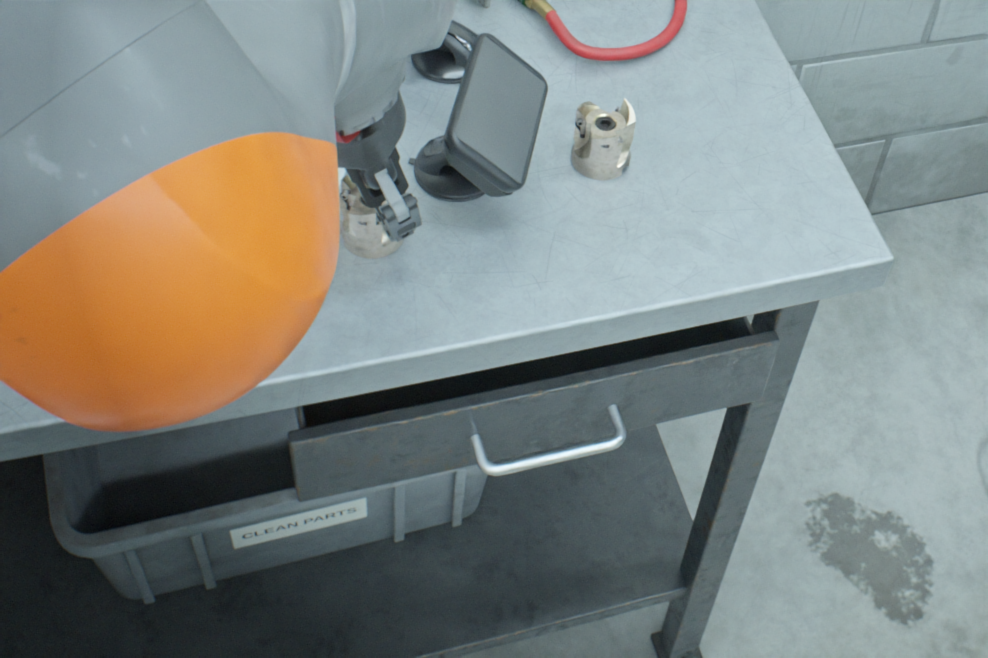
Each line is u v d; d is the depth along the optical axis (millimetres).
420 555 1605
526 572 1615
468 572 1602
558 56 1263
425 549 1612
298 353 996
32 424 913
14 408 918
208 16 443
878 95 2179
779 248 1150
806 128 1255
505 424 1146
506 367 1239
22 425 911
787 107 1269
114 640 1457
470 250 1091
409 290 1053
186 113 410
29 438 920
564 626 1591
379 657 1508
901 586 1927
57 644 1439
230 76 436
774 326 1253
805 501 1999
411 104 1189
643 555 1659
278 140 452
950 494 2049
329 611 1534
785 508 1985
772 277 1127
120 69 397
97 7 398
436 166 1119
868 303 2281
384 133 942
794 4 1957
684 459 2013
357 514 1526
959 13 2107
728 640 1826
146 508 1571
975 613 1916
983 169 2445
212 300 411
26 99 380
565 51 1270
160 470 1609
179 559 1453
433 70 1210
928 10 2075
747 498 1491
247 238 420
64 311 391
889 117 2231
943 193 2452
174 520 1371
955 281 2347
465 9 1285
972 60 2205
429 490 1549
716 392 1236
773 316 1251
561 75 1247
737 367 1218
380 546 1603
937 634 1883
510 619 1570
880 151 2290
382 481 1142
